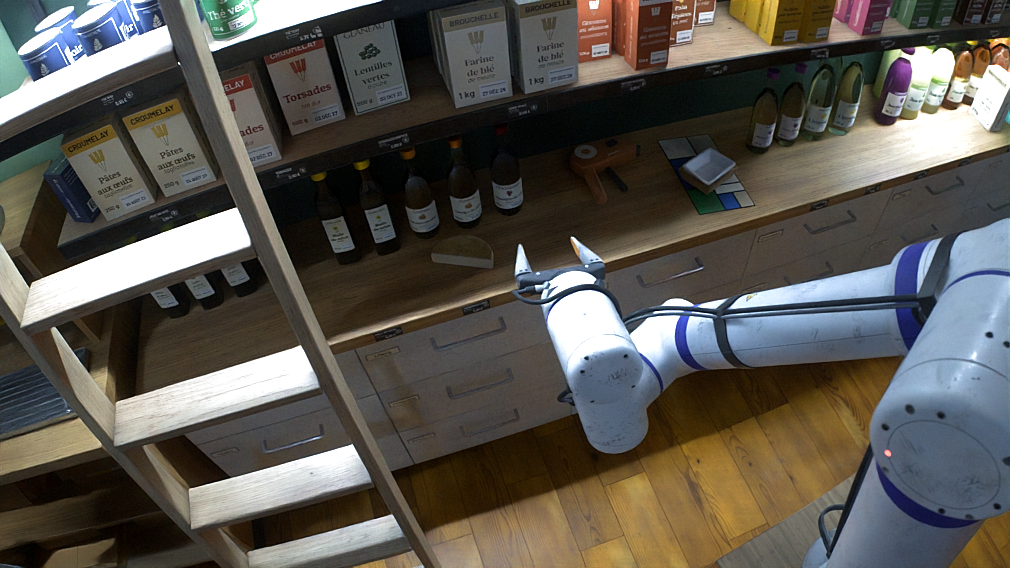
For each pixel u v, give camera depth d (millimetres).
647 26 1091
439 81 1185
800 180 1475
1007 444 305
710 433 1914
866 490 504
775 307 644
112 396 1115
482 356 1496
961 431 330
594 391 783
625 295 1495
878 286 560
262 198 756
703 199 1445
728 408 1964
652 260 1424
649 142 1599
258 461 1544
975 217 1877
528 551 1721
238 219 761
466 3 1000
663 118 1626
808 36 1213
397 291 1333
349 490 1063
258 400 887
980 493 340
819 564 974
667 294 1553
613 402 846
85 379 820
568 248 1376
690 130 1624
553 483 1853
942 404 336
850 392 1951
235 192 687
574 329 801
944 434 344
